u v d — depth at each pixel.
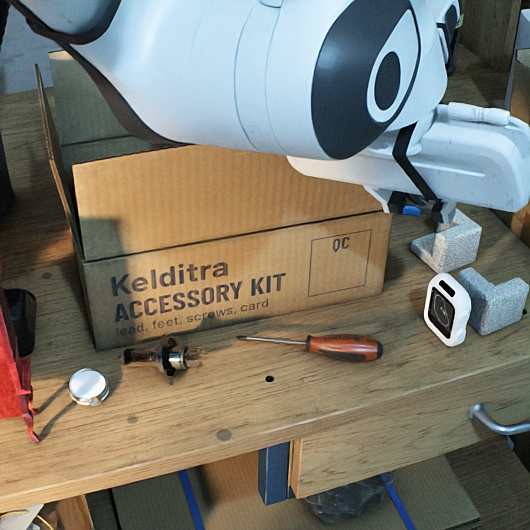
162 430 0.718
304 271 0.816
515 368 0.805
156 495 1.336
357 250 0.822
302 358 0.795
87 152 0.905
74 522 1.237
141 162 0.669
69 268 0.898
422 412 0.828
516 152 0.548
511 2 1.269
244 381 0.769
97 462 0.686
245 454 1.413
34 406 0.734
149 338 0.805
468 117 0.543
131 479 0.694
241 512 1.315
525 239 0.949
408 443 0.854
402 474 1.383
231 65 0.418
